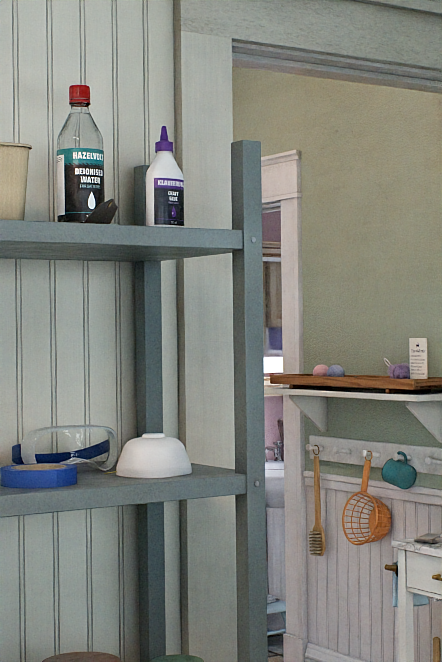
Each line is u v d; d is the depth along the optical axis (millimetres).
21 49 2120
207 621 2287
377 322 4454
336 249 4649
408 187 4309
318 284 4743
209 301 2298
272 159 4927
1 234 1699
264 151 5038
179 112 2277
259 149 1933
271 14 2383
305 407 4641
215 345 2304
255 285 1926
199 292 2286
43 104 2141
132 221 2235
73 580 2163
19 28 2118
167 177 1966
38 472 1775
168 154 1979
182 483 1854
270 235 6608
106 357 2203
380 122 4431
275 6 2388
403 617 3789
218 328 2308
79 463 2122
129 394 2228
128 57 2234
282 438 6565
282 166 4897
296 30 2415
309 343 4794
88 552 2179
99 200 1997
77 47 2178
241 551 1928
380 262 4438
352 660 4573
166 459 1898
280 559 6256
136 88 2243
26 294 2120
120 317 2220
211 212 2302
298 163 4825
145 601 2184
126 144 2230
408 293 4314
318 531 4674
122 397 2220
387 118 4399
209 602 2290
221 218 2314
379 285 4443
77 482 1841
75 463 2123
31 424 2122
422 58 2596
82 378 2177
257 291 1928
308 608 4813
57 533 2147
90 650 2179
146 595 2181
